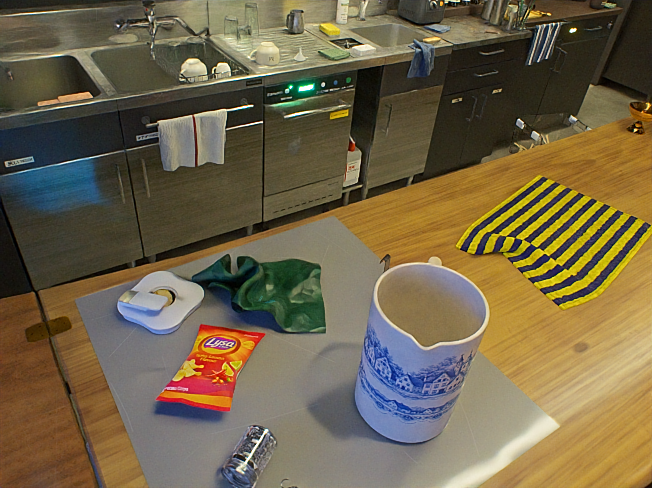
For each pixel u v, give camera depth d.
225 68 2.083
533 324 0.965
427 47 2.479
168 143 1.936
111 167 1.939
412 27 2.733
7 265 1.930
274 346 0.877
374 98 2.522
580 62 3.532
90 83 1.956
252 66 2.133
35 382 0.790
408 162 2.883
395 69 2.448
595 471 0.745
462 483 0.716
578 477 0.736
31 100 2.106
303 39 2.459
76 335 0.865
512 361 0.892
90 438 0.727
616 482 0.735
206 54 2.388
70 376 0.802
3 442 0.713
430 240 1.141
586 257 1.130
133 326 0.888
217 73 2.053
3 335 0.854
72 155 1.836
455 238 1.154
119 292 0.947
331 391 0.816
